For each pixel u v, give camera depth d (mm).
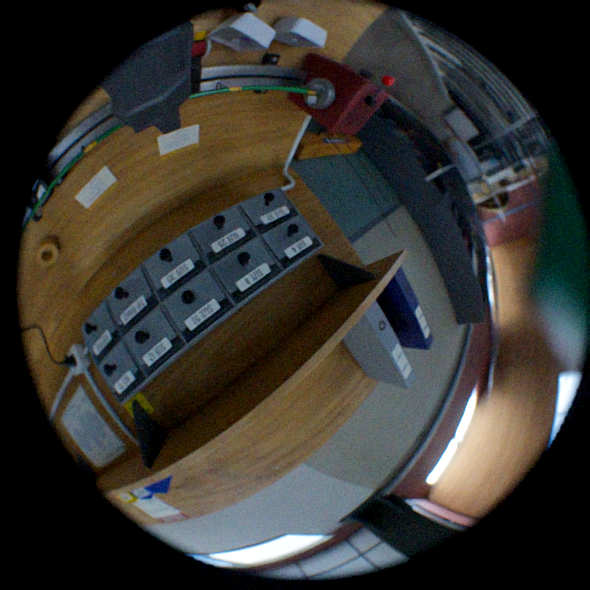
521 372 943
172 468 112
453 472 728
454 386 792
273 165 504
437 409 730
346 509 356
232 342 372
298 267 478
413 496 564
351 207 646
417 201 781
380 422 524
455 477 622
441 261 863
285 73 149
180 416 271
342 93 173
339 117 218
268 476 306
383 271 389
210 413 257
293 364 271
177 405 277
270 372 296
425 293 775
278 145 414
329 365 462
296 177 539
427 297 780
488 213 3260
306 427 395
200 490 197
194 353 329
